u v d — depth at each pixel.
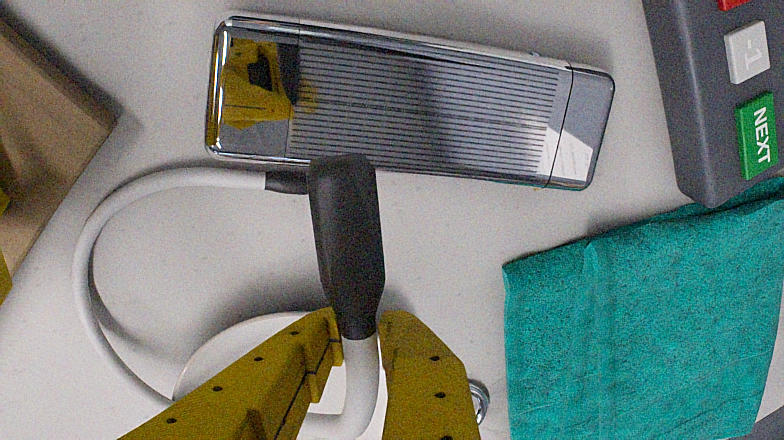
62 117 0.190
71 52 0.198
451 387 0.088
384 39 0.200
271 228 0.241
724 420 0.334
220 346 0.232
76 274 0.221
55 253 0.224
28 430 0.251
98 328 0.230
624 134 0.261
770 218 0.273
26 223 0.200
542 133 0.224
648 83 0.254
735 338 0.309
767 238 0.283
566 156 0.229
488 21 0.229
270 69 0.193
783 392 0.374
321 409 0.270
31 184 0.195
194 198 0.229
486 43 0.232
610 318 0.278
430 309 0.272
